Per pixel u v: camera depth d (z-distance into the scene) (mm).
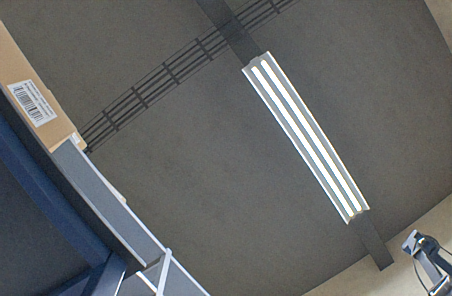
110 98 3178
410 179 3416
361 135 3287
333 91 3176
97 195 1831
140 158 3332
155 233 3544
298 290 3756
